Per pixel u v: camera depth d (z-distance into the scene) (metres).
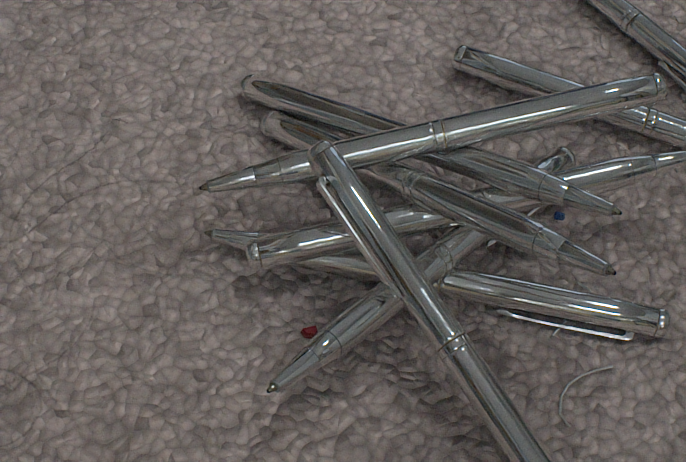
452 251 0.358
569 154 0.394
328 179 0.349
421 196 0.355
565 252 0.320
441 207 0.349
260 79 0.413
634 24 0.429
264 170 0.361
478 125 0.359
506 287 0.361
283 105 0.404
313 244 0.359
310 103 0.398
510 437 0.323
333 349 0.330
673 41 0.421
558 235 0.324
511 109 0.359
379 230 0.342
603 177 0.361
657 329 0.354
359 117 0.386
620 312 0.355
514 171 0.353
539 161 0.390
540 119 0.359
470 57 0.417
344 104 0.393
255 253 0.359
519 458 0.321
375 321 0.339
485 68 0.415
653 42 0.424
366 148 0.359
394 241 0.342
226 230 0.378
